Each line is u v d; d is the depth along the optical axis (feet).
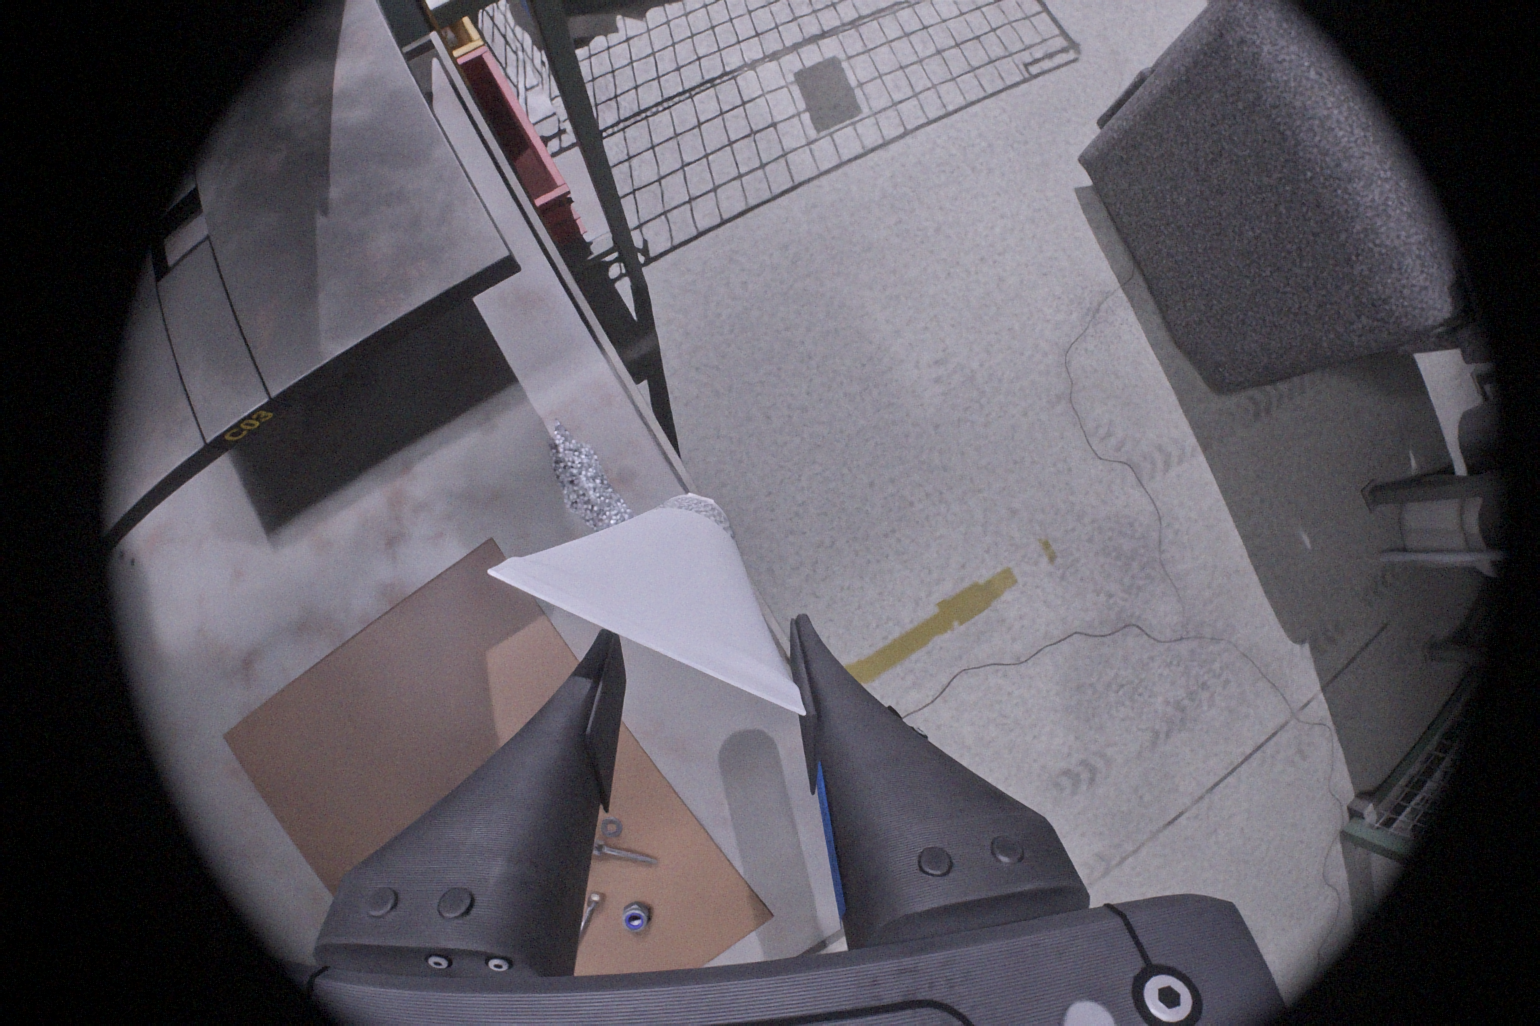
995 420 4.413
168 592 1.172
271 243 0.836
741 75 4.362
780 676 0.404
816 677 0.391
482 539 1.273
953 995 0.189
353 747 1.205
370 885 0.236
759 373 4.228
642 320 4.155
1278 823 4.504
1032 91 4.652
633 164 4.219
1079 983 0.190
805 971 0.198
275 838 1.167
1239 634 4.552
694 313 4.202
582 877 0.305
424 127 0.877
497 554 1.271
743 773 1.306
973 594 4.305
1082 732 4.340
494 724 1.246
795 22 4.447
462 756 1.233
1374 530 4.795
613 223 3.213
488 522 1.277
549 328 1.318
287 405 0.867
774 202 4.324
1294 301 3.325
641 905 1.245
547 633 1.273
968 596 4.300
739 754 1.307
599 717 0.368
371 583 1.237
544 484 1.296
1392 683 4.735
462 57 2.887
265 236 0.835
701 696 1.306
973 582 4.313
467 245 0.874
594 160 2.649
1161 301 4.321
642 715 1.289
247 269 0.829
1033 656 4.331
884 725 0.343
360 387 1.260
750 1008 0.186
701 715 1.303
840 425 4.273
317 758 1.192
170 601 1.171
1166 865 4.358
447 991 0.183
